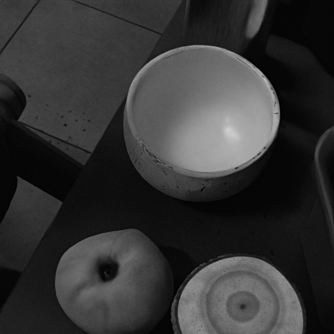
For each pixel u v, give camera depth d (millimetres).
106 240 447
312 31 586
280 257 519
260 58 536
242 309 335
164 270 447
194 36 595
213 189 478
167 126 552
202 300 337
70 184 767
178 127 554
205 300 337
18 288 496
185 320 332
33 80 1209
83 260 436
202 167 537
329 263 445
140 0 1315
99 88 1208
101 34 1268
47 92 1198
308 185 551
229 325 331
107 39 1263
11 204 1088
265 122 525
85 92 1202
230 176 468
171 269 467
